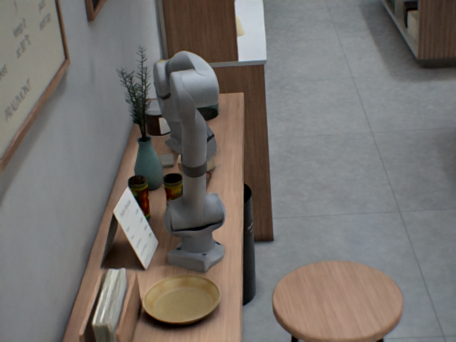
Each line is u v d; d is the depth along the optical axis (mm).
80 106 1631
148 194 1855
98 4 1821
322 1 6977
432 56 5131
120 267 1580
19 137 1176
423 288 3037
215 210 1529
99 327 1278
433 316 2879
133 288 1393
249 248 2940
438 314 2887
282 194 3809
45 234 1329
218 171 1936
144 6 2611
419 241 3339
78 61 1636
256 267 3257
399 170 3941
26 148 1251
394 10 6080
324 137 4368
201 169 1420
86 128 1674
